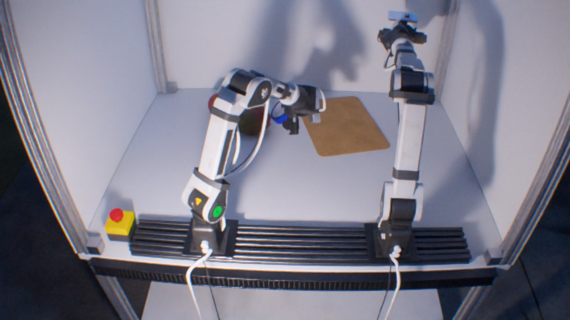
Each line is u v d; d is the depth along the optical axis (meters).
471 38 1.302
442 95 1.630
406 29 1.060
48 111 0.832
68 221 0.900
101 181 1.147
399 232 0.937
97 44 1.055
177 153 1.333
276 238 1.032
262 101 0.885
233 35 1.525
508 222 1.044
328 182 1.248
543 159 0.814
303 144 1.391
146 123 1.467
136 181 1.219
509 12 1.009
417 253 0.996
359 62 1.600
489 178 1.183
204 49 1.560
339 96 1.649
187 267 0.987
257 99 0.868
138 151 1.336
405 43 0.991
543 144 0.873
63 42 0.865
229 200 1.174
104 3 1.059
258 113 1.372
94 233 1.045
